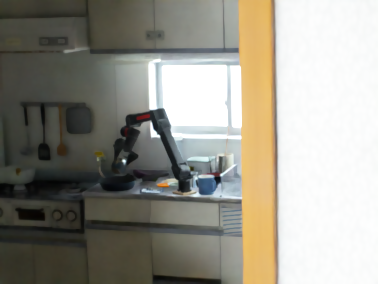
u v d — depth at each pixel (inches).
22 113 200.98
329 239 23.38
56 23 174.16
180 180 172.85
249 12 22.55
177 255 174.37
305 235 23.54
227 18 169.85
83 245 179.83
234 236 170.29
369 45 22.22
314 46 22.62
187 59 175.63
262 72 22.72
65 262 181.72
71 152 199.17
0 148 200.86
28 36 175.83
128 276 178.19
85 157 198.40
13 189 189.93
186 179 173.80
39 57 197.41
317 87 22.78
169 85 177.95
